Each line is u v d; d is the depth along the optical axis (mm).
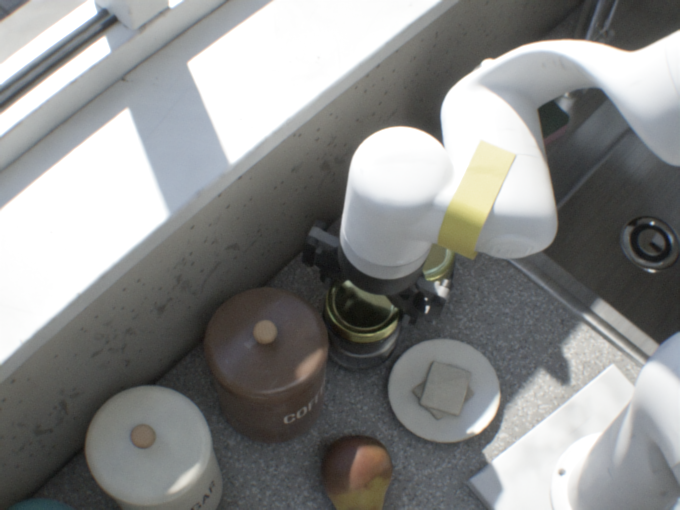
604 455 780
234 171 779
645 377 671
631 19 1232
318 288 1024
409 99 1024
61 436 892
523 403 968
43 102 756
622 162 1325
